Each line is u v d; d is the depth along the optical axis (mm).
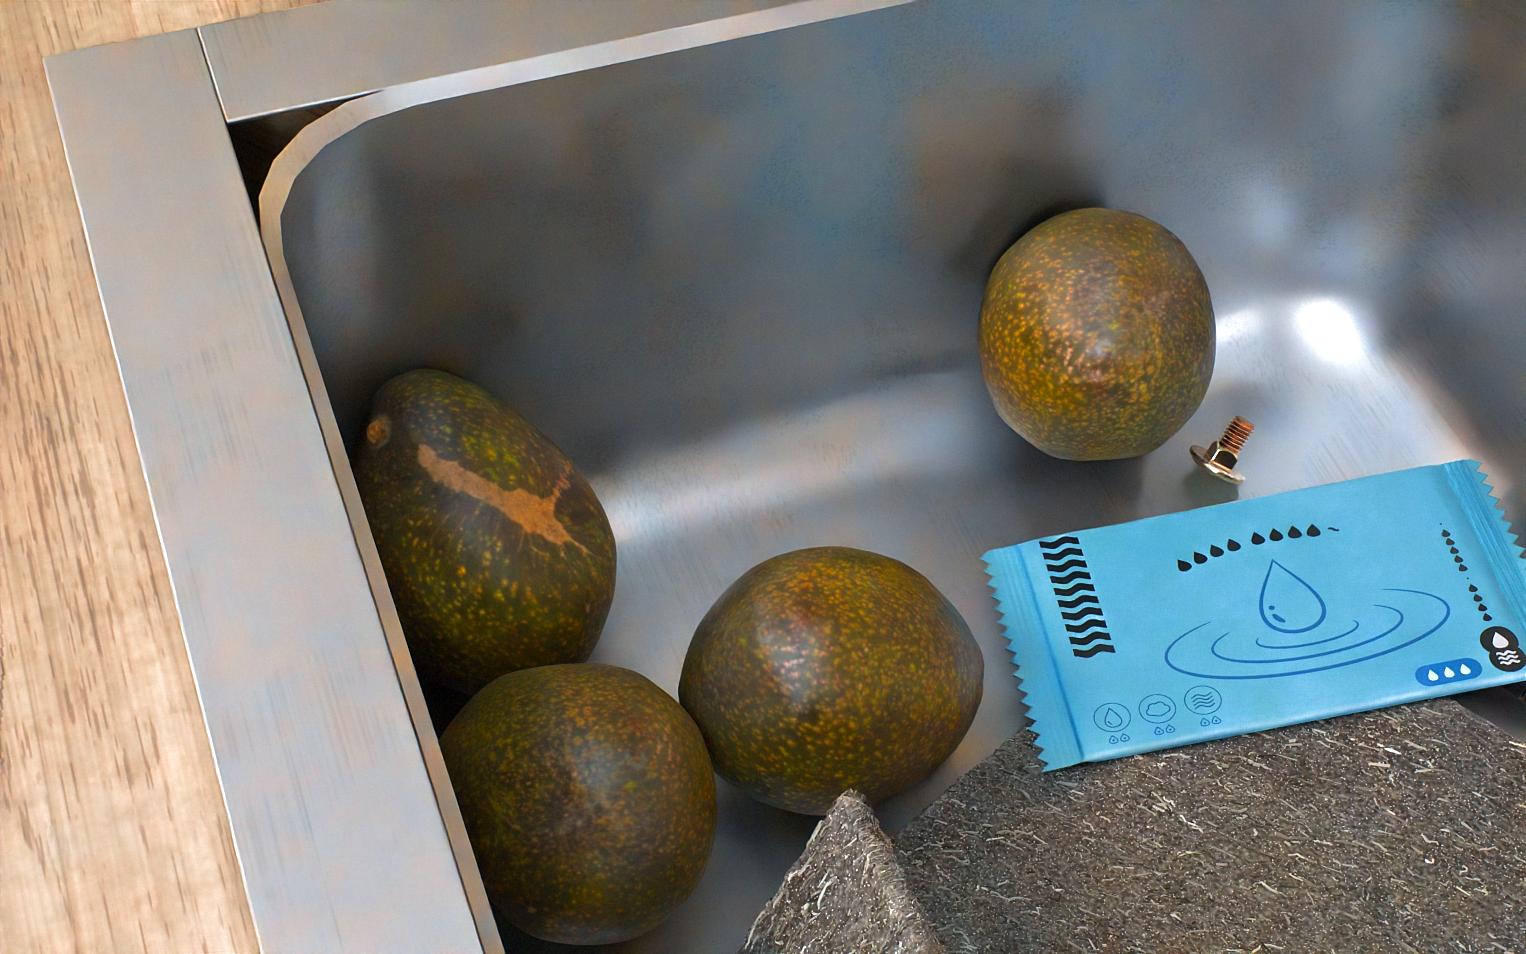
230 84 646
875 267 752
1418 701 698
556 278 711
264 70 650
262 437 564
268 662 522
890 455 789
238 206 615
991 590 759
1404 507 742
